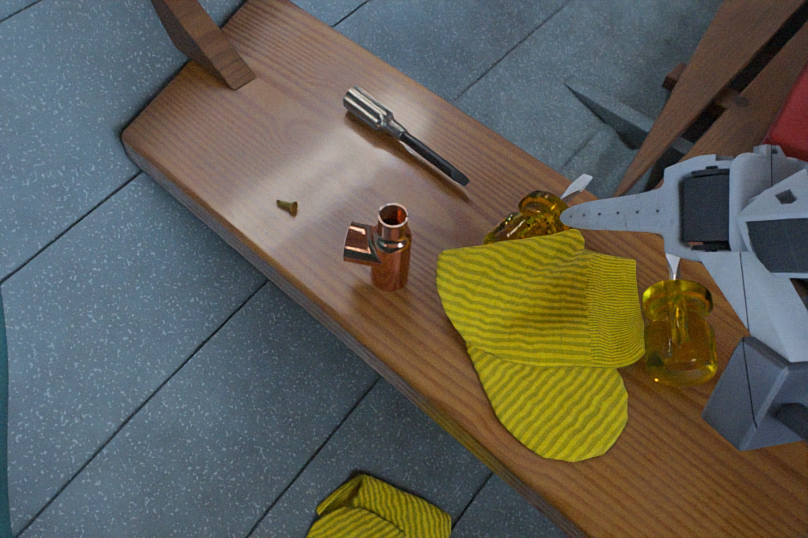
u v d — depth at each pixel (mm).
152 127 494
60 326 459
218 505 508
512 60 839
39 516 431
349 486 555
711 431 383
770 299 274
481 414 382
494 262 390
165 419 497
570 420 377
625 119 832
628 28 954
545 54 870
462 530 582
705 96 837
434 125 508
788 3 954
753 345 267
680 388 397
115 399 480
